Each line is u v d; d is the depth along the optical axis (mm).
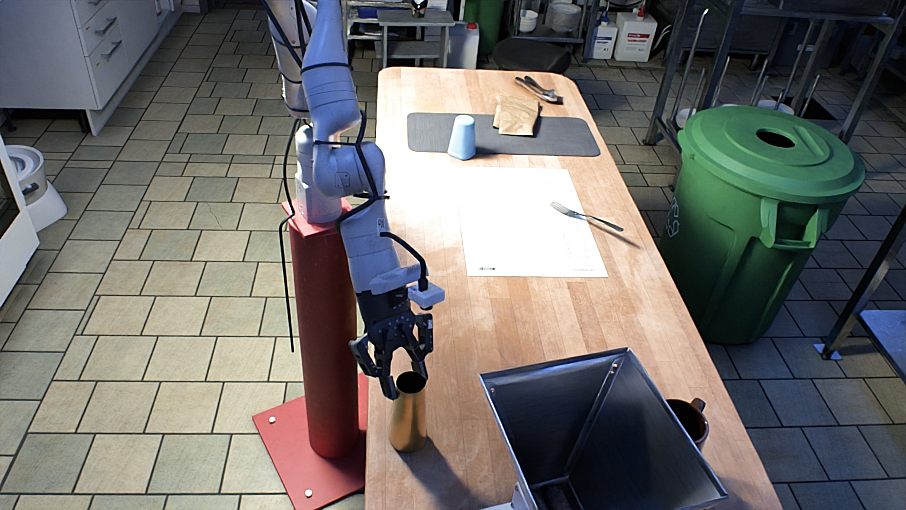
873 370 2421
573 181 1693
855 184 2066
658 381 1187
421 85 2075
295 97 1280
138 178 3091
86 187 3010
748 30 4384
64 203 2868
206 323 2400
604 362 866
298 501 1869
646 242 1510
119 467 1926
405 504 971
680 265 2395
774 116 2324
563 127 1912
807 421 2218
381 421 1083
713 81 2943
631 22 4402
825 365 2427
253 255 2712
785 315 2629
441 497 983
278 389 2190
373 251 938
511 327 1271
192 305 2466
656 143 3672
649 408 820
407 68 2168
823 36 3314
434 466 1024
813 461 2093
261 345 2335
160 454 1970
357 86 3992
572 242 1490
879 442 2165
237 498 1877
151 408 2098
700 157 2143
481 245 1461
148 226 2816
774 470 2059
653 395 817
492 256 1433
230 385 2189
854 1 2792
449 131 1850
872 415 2253
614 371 872
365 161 915
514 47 3218
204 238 2777
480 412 1110
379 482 996
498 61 3128
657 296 1367
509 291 1351
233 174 3166
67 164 3147
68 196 2947
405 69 2161
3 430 1992
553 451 909
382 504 969
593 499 886
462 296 1330
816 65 3411
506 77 2162
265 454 1995
